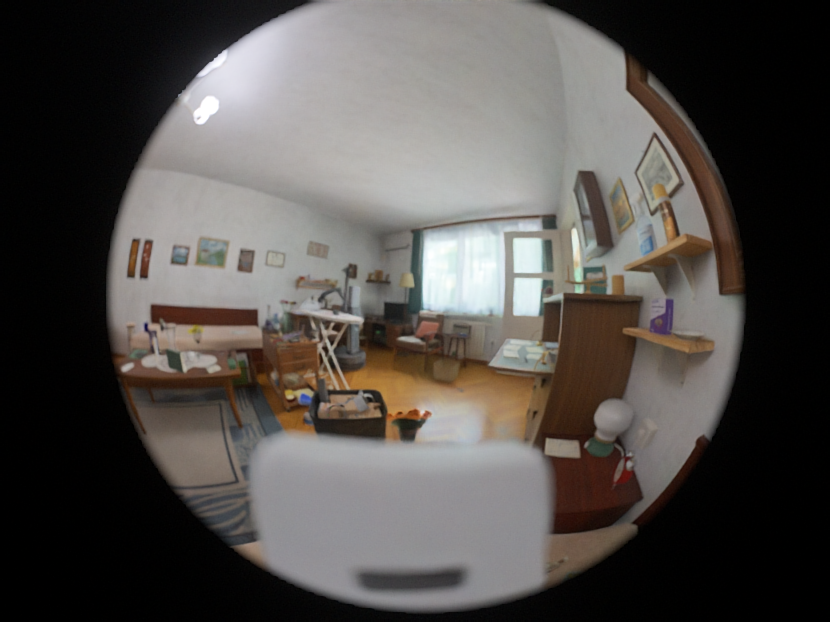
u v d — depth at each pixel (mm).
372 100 835
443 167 1782
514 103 754
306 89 542
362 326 3644
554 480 266
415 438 1100
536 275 2288
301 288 2694
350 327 2313
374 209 2917
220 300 1475
